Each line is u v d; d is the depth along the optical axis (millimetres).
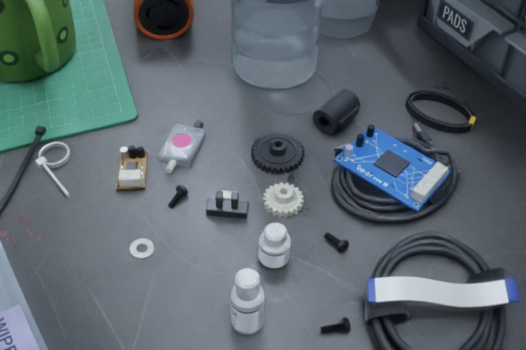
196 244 346
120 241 347
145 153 394
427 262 335
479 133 411
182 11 475
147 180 381
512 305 311
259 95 440
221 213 358
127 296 320
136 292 322
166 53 478
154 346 299
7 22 407
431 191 355
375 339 301
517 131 412
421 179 364
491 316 301
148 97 439
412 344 298
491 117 423
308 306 316
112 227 354
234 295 289
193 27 504
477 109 429
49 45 394
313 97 438
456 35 447
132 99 433
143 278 329
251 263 336
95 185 378
